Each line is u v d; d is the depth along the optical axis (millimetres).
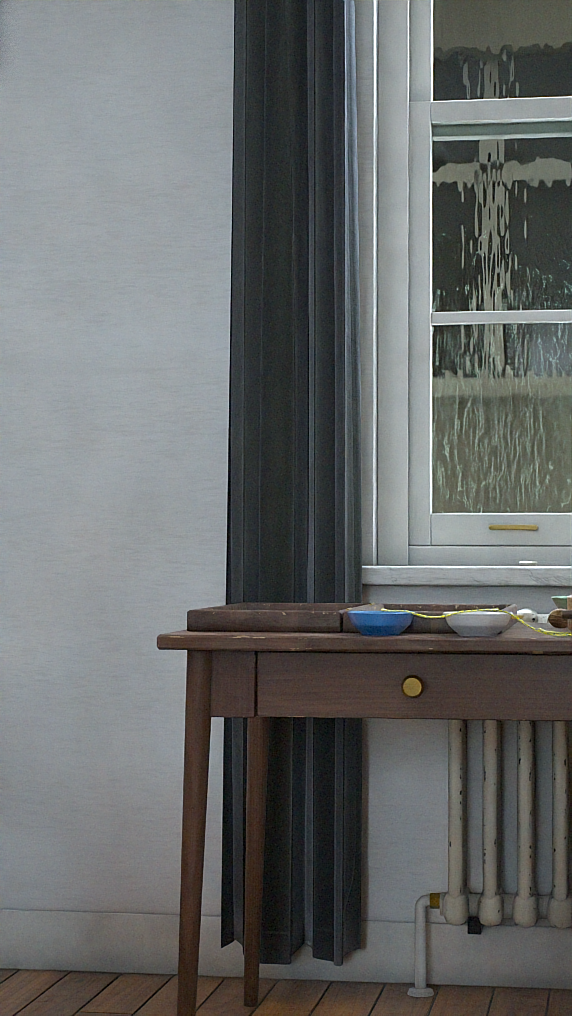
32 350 3815
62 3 3821
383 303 3768
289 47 3608
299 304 3605
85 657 3784
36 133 3823
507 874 3647
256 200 3630
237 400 3626
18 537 3811
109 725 3774
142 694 3765
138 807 3761
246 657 2959
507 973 3637
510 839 3648
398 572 3642
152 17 3792
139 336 3781
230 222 3758
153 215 3782
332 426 3612
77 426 3797
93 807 3775
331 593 3601
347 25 3598
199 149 3771
